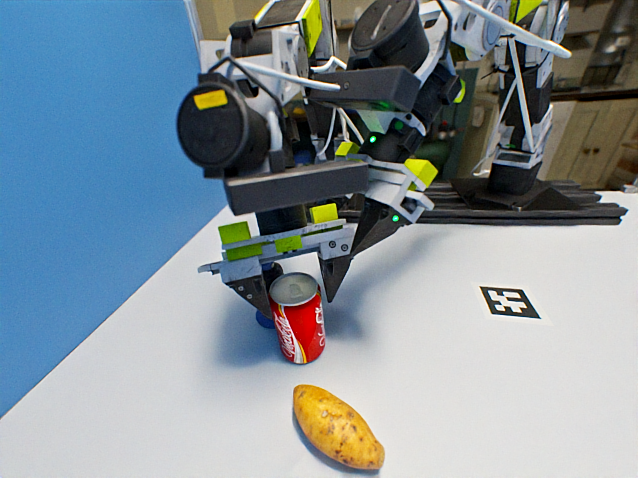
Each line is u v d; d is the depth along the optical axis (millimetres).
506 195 632
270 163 207
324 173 216
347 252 301
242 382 349
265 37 250
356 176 231
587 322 382
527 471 250
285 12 315
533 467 252
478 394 312
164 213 603
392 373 342
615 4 1985
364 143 304
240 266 282
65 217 403
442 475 253
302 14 293
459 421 290
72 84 408
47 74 376
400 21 213
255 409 319
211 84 188
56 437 312
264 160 240
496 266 502
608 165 2256
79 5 415
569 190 661
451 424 288
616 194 707
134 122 519
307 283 334
